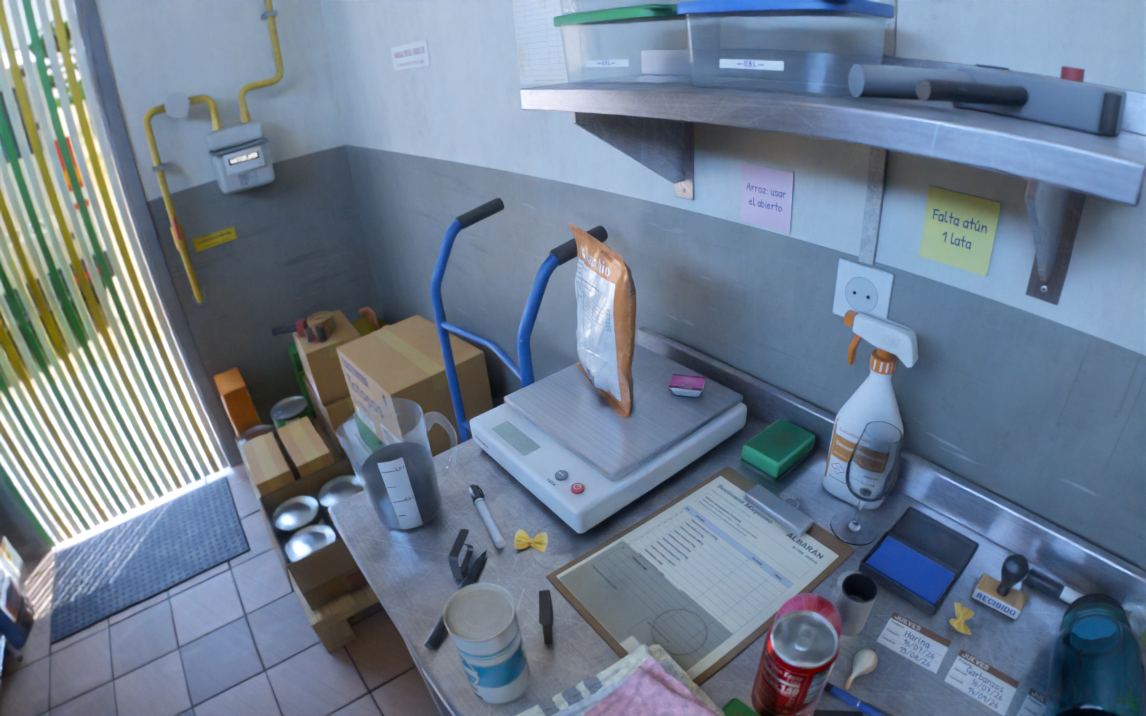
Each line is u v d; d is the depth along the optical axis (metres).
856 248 0.728
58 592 1.737
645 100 0.602
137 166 1.755
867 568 0.642
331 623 1.547
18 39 1.317
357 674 1.519
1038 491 0.617
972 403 0.663
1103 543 0.556
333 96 2.118
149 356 2.002
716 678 0.561
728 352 0.998
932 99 0.388
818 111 0.451
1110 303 0.484
